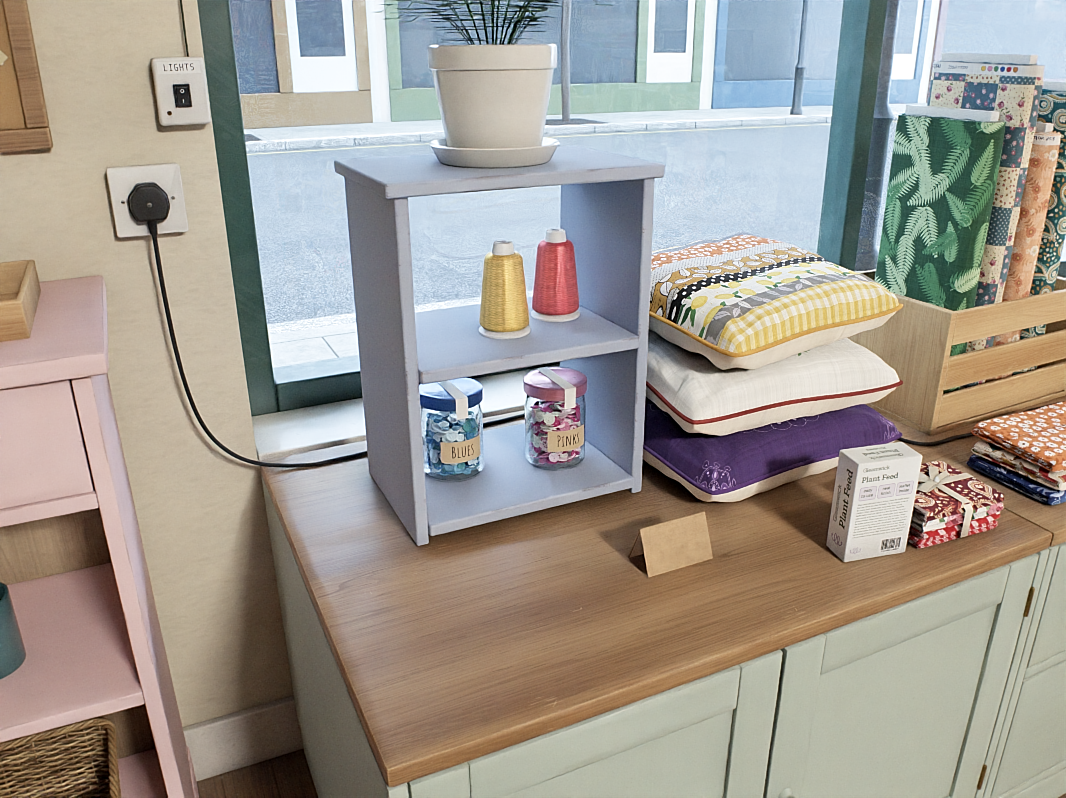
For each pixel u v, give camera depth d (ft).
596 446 4.093
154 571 4.190
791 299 3.584
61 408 2.738
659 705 2.790
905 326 4.424
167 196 3.537
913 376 4.435
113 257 3.642
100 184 3.526
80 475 2.834
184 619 4.344
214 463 4.141
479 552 3.419
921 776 3.765
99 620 3.598
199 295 3.850
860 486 3.212
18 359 2.618
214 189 3.727
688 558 3.329
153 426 3.955
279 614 4.573
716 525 3.602
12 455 2.719
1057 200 4.467
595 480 3.783
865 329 3.848
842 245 6.144
